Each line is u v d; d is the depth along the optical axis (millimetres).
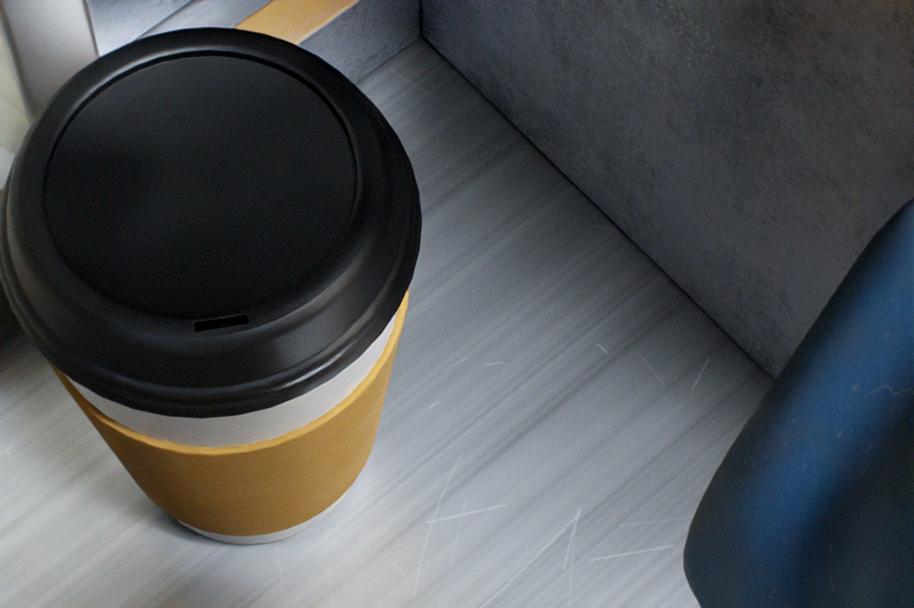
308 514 381
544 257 429
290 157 317
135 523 402
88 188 314
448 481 407
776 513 120
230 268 307
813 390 122
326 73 322
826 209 356
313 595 396
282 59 323
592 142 415
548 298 425
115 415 327
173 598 395
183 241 310
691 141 380
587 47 391
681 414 414
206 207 313
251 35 326
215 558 399
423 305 424
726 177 378
